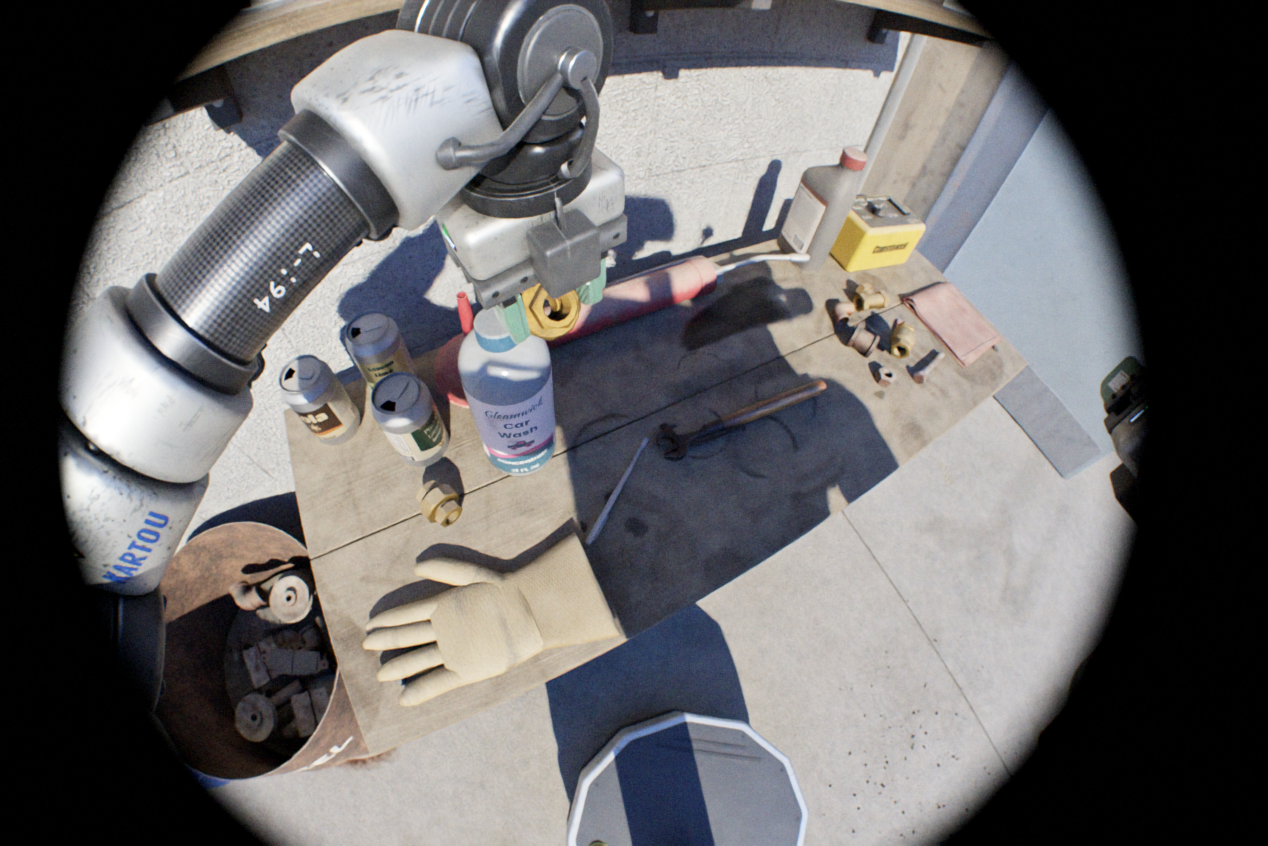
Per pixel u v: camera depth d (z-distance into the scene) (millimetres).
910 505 1481
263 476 821
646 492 558
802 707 1142
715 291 746
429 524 522
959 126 1463
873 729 1100
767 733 1106
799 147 815
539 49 140
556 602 463
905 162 1770
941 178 1649
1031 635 1222
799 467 584
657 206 789
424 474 555
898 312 755
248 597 852
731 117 692
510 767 1041
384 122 125
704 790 829
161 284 116
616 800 816
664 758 866
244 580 942
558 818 977
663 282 671
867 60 689
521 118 150
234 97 346
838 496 564
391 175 135
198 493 142
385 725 404
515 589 472
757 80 647
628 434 598
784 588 1325
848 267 787
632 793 825
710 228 900
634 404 623
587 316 637
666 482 566
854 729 1103
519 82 147
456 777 1015
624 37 511
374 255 606
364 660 437
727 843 766
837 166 633
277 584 888
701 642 1238
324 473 546
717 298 737
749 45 586
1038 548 1394
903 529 1433
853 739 1088
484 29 130
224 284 123
